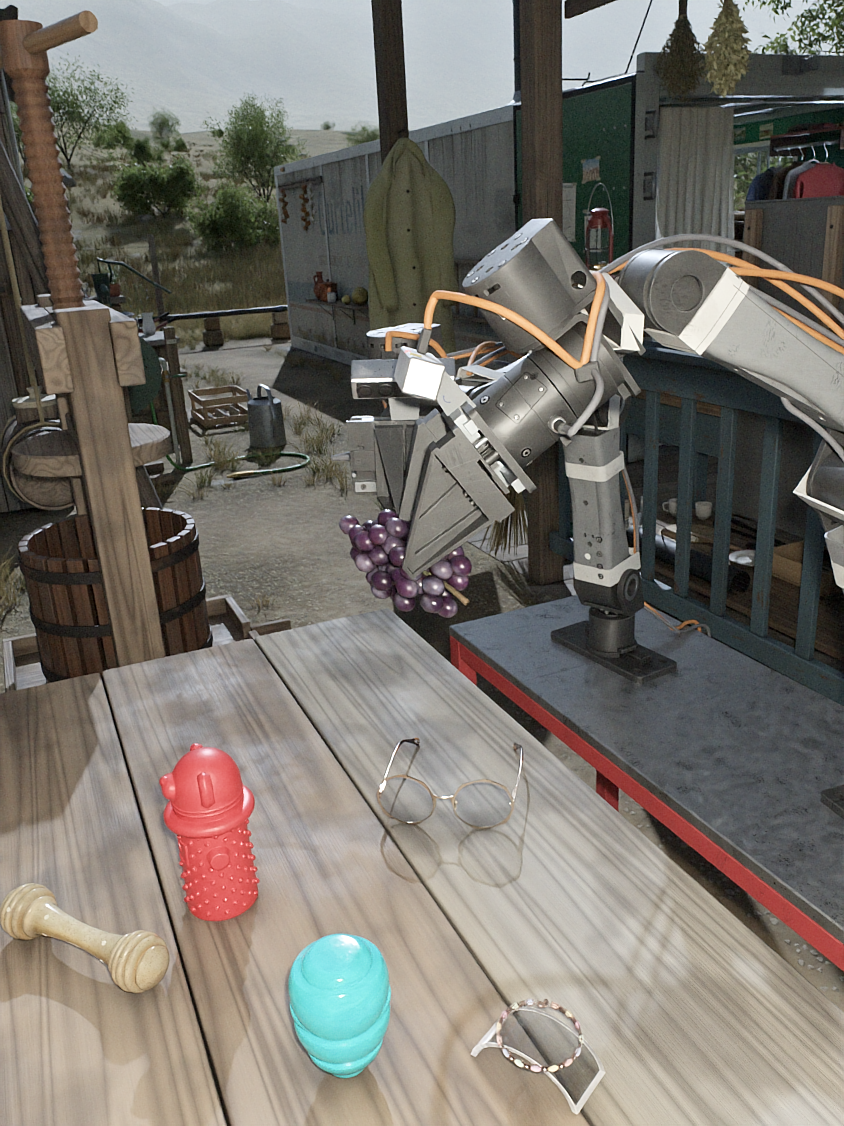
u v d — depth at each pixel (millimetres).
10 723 1178
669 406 2800
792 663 2412
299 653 1322
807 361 690
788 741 1102
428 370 630
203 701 1204
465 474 631
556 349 632
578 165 4985
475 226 6431
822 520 804
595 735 1137
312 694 1205
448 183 6673
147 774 1048
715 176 4896
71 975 769
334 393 7756
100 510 1552
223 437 6337
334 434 6225
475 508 661
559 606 1515
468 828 923
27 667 1988
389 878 860
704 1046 669
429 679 1227
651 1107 626
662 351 2611
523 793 974
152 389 5121
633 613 1289
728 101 5227
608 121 4692
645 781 1050
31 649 2050
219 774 785
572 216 5120
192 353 10852
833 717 1147
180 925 816
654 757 1085
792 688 1221
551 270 632
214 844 795
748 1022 687
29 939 803
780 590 2774
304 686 1227
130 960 727
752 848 923
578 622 1428
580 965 748
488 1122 623
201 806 780
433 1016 708
